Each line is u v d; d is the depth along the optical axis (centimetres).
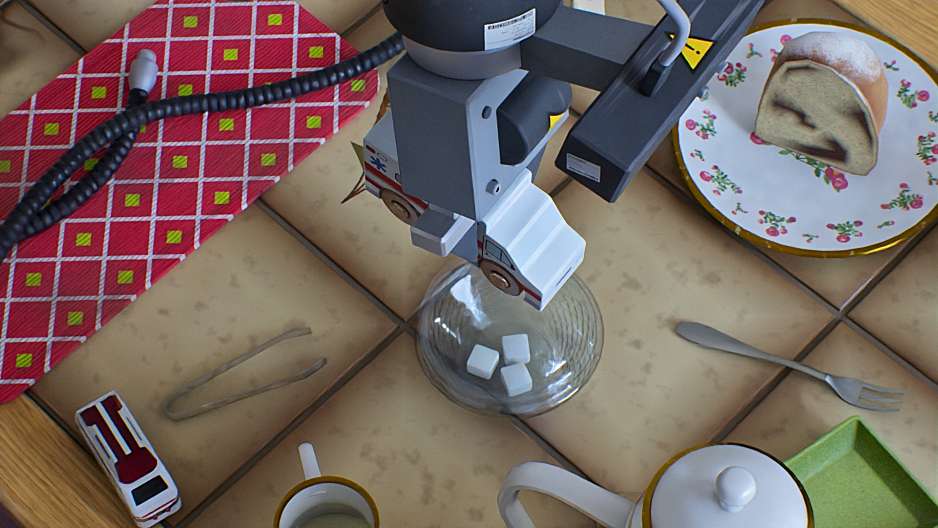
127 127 132.2
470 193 88.7
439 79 85.7
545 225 95.3
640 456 121.4
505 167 90.1
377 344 126.2
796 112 128.5
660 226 130.2
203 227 130.6
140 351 126.3
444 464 121.5
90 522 120.0
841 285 127.4
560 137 134.2
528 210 94.8
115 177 133.0
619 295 127.5
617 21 83.8
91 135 131.3
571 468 121.4
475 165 87.3
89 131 135.1
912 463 120.6
